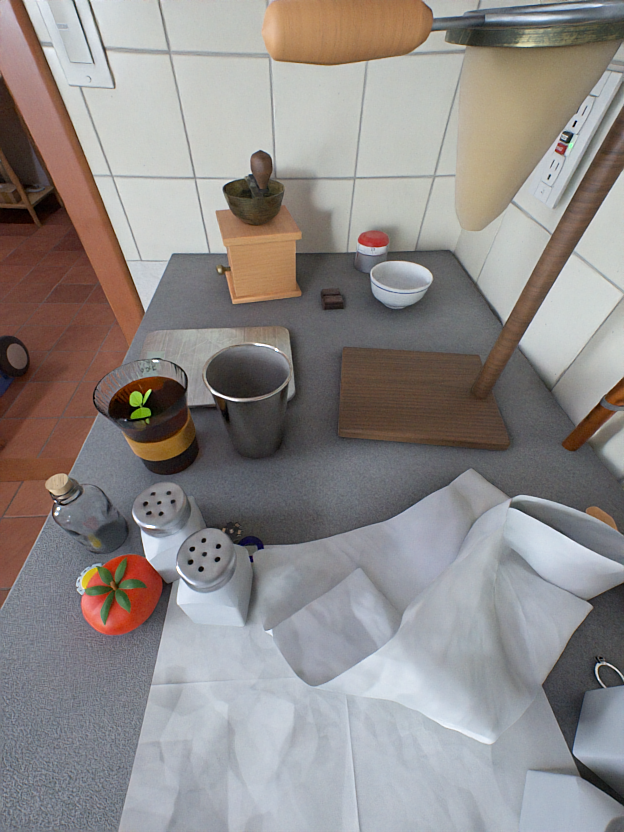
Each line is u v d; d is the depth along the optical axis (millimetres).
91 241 748
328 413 467
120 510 375
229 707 270
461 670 236
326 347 561
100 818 239
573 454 425
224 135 639
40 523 1337
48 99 595
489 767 252
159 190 697
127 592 283
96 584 287
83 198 692
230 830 234
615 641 302
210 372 367
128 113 618
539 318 533
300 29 188
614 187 421
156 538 274
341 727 263
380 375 493
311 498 384
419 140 653
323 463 414
